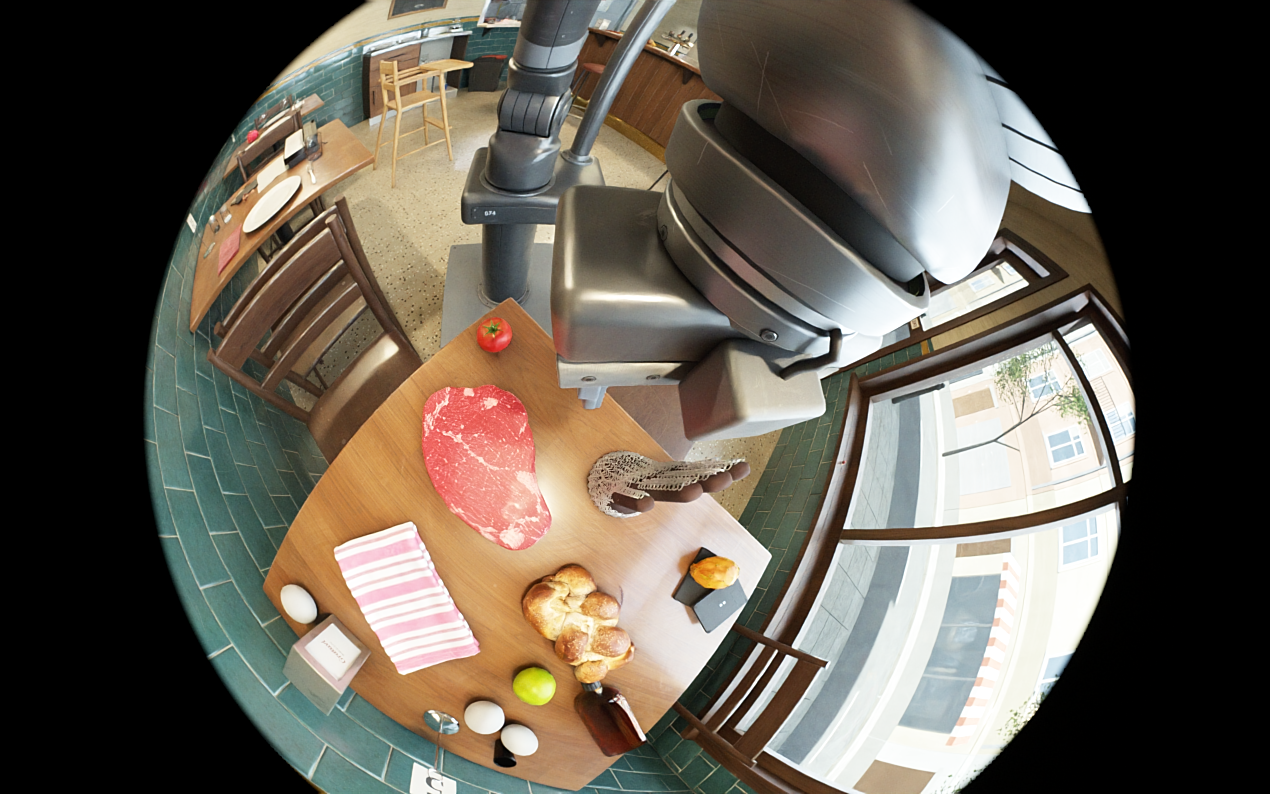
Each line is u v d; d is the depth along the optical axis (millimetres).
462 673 278
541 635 357
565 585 369
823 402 69
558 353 76
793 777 254
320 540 230
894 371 1205
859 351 79
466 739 217
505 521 371
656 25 175
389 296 950
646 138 1847
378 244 934
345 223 287
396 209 994
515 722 276
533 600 330
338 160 275
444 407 368
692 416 86
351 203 835
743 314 52
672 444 877
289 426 527
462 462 363
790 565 982
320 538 231
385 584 264
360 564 252
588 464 463
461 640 286
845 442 1203
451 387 379
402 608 265
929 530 615
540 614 324
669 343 67
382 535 281
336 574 229
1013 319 475
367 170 880
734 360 65
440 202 1129
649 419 863
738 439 1612
